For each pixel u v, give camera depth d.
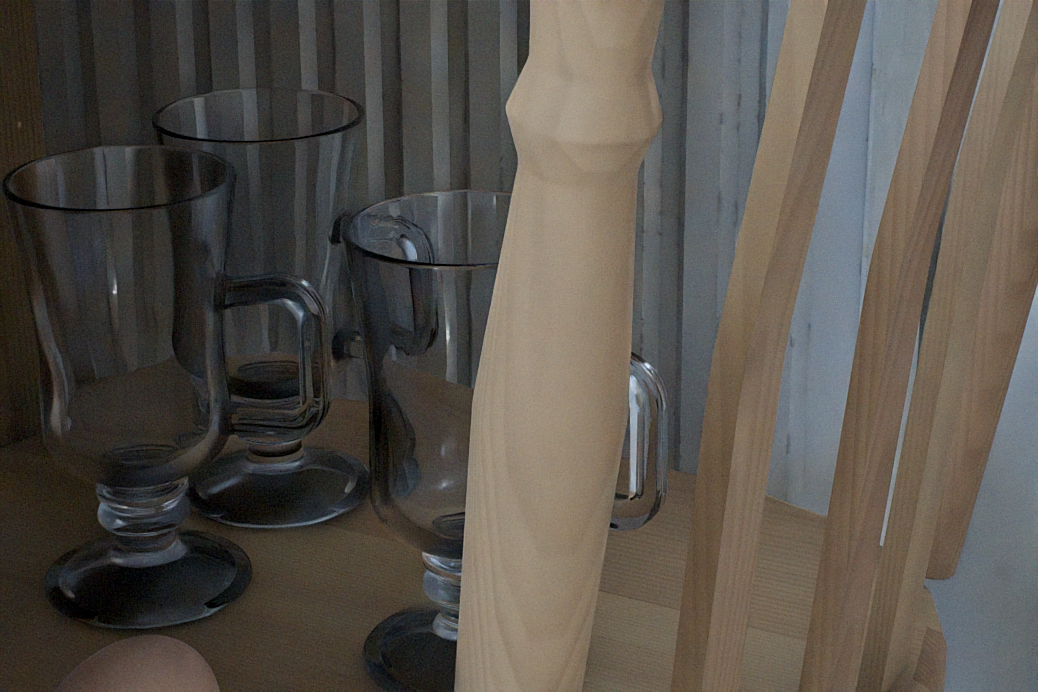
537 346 0.426
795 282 0.519
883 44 0.846
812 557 0.804
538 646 0.456
